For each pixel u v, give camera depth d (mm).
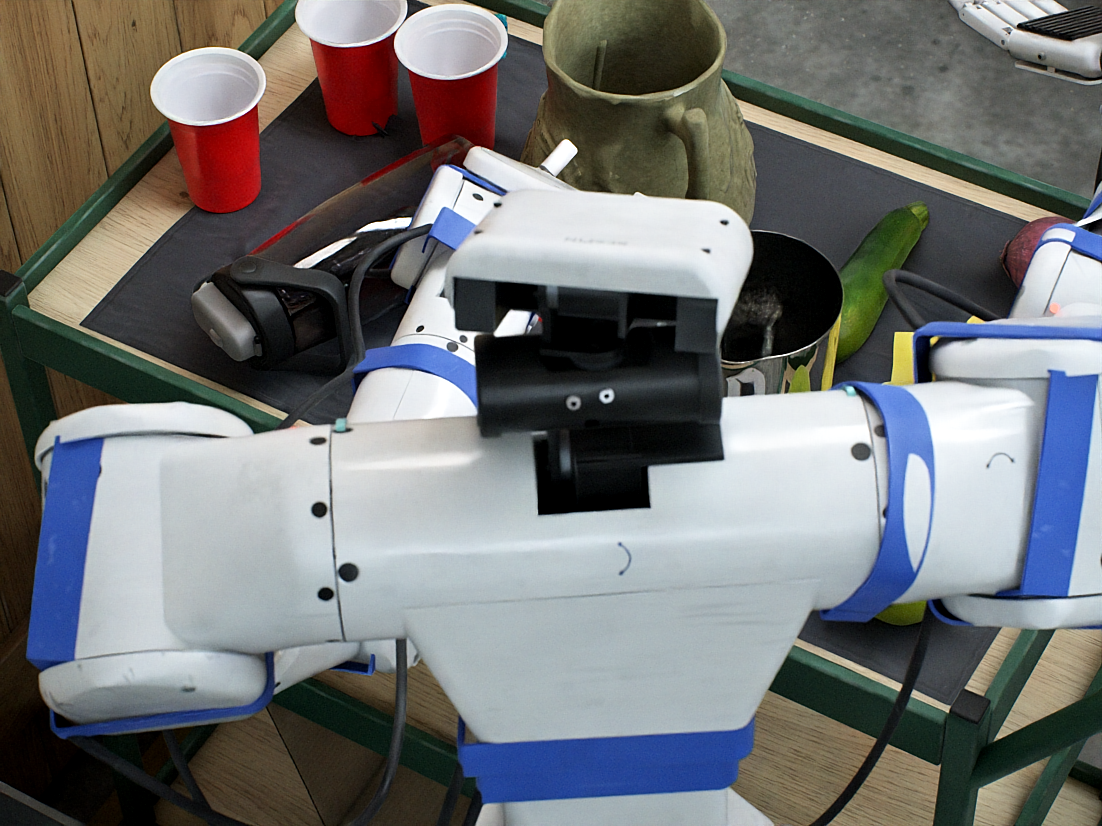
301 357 2123
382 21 2287
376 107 2282
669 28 2129
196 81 2223
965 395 1242
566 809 1313
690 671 1254
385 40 2229
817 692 1909
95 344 2126
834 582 1223
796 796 2243
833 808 1491
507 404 1181
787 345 1936
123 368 2120
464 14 2239
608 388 1180
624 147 2052
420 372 1627
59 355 2159
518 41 2386
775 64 3726
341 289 2054
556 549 1207
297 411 1614
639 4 2121
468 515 1205
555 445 1208
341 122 2297
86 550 1246
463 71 2278
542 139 2104
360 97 2267
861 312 2081
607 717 1271
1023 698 2303
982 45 3739
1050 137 3606
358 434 1233
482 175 1769
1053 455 1241
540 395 1181
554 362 1185
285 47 2392
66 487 1258
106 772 2961
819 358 1813
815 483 1209
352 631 1230
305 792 2744
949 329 1282
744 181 2132
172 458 1252
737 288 1160
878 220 2216
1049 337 1255
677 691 1263
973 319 2069
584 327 1190
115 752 2616
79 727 1289
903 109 3654
